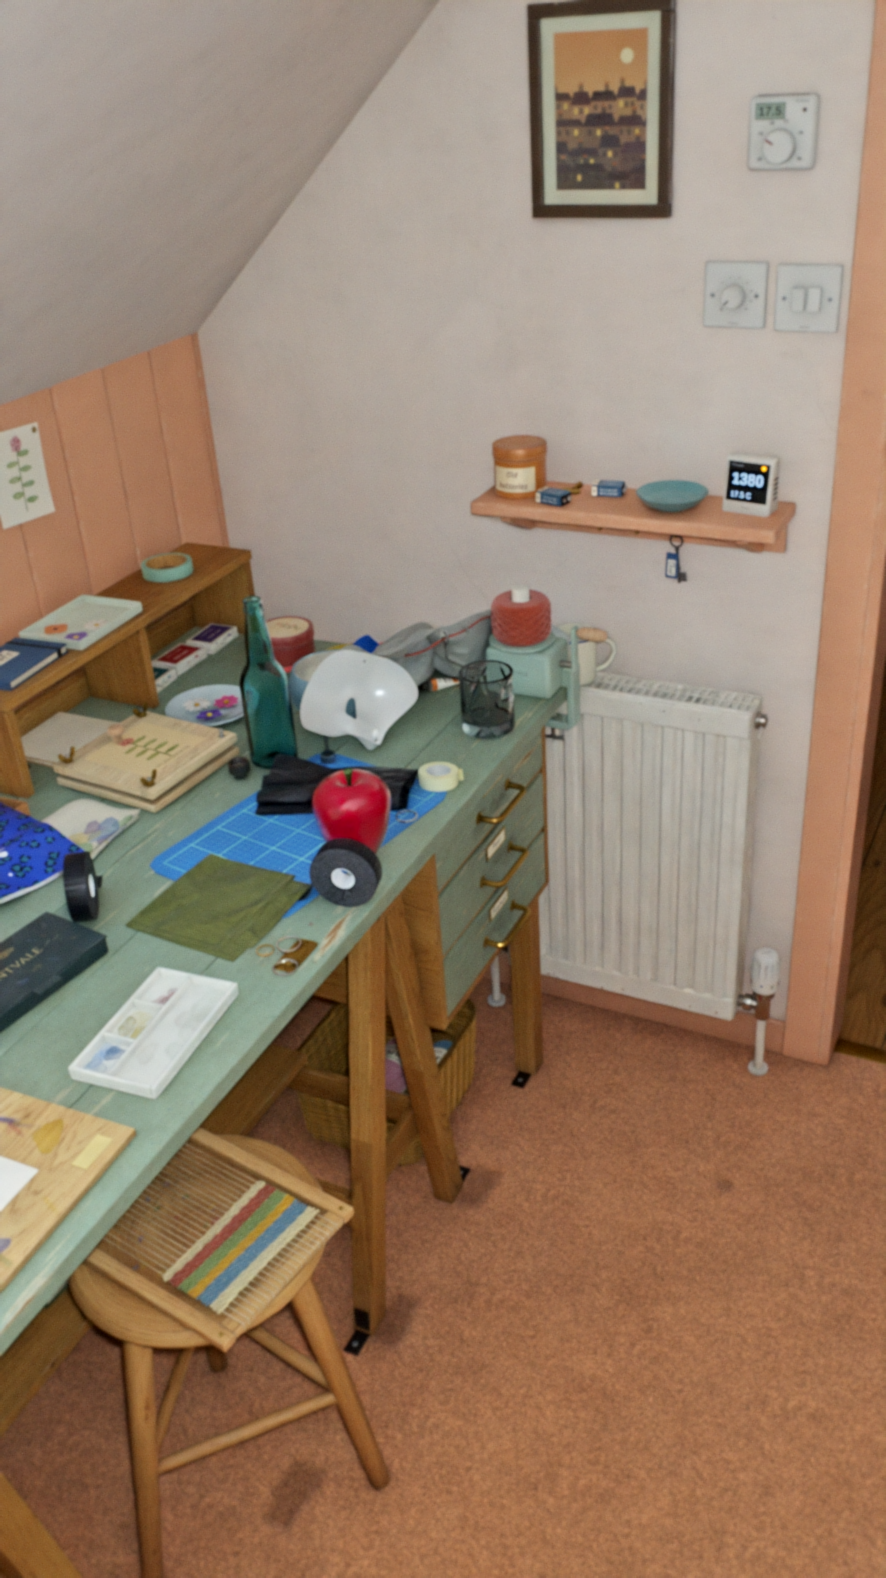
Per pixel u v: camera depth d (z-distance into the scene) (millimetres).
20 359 1840
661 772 2203
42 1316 1774
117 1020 1439
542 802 2189
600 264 1942
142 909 1627
